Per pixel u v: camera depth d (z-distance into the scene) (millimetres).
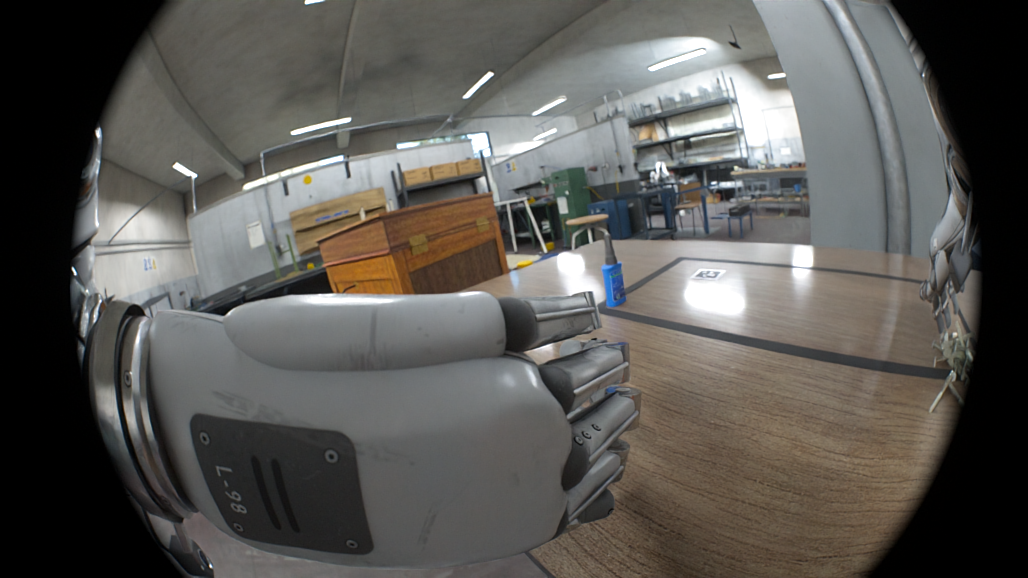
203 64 1470
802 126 541
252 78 2708
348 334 58
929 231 211
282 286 2588
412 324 65
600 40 5127
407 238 808
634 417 120
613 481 118
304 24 2290
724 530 109
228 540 446
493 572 655
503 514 61
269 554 525
